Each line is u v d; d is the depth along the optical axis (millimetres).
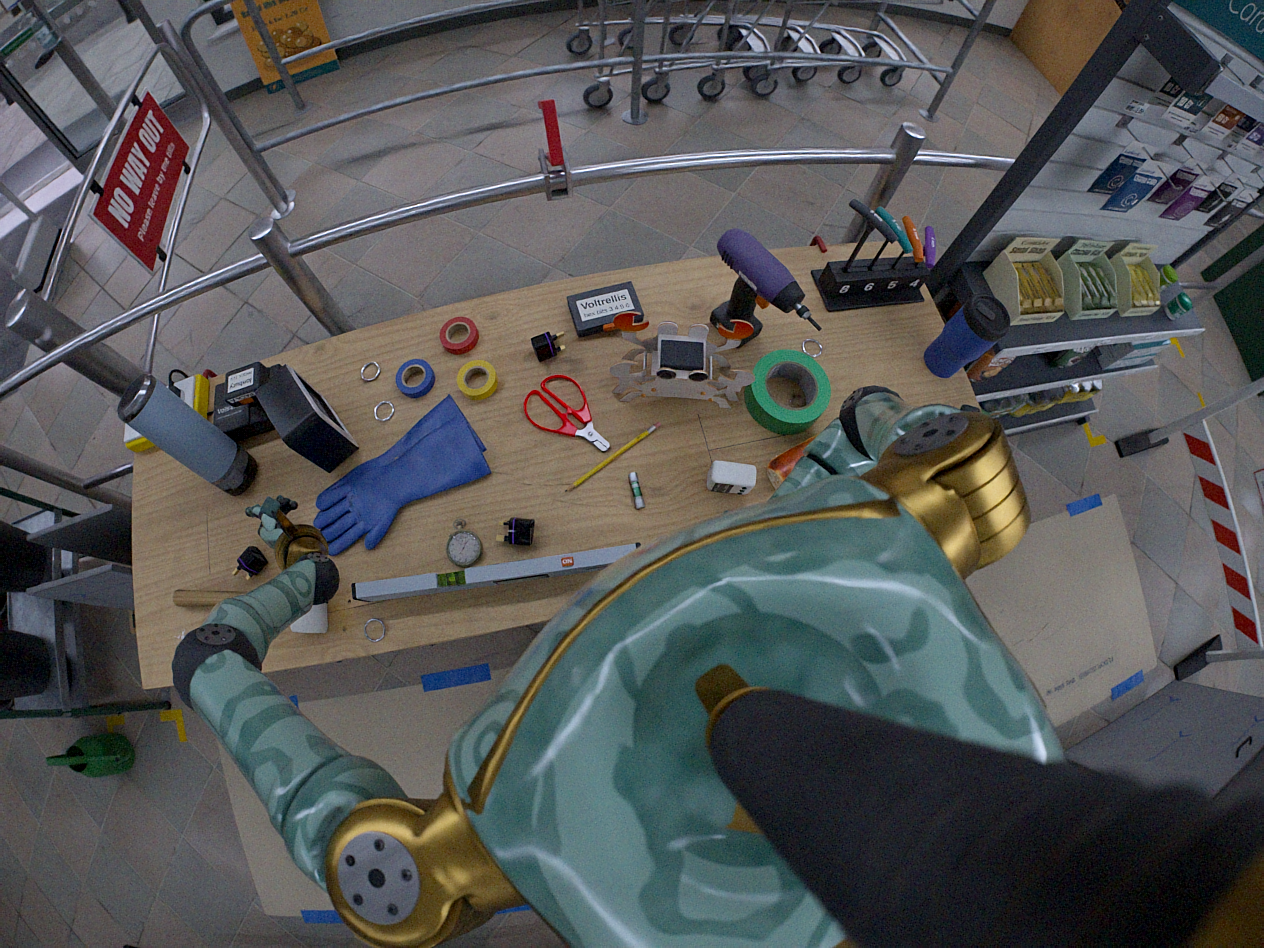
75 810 1231
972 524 265
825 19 2319
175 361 1664
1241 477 1771
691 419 861
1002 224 930
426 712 1439
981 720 200
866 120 2081
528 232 1824
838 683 223
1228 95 369
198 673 302
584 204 1864
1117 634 1567
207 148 1951
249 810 1321
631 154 1938
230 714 281
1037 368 1272
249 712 283
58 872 1144
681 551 241
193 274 1760
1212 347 1945
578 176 756
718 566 227
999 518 271
